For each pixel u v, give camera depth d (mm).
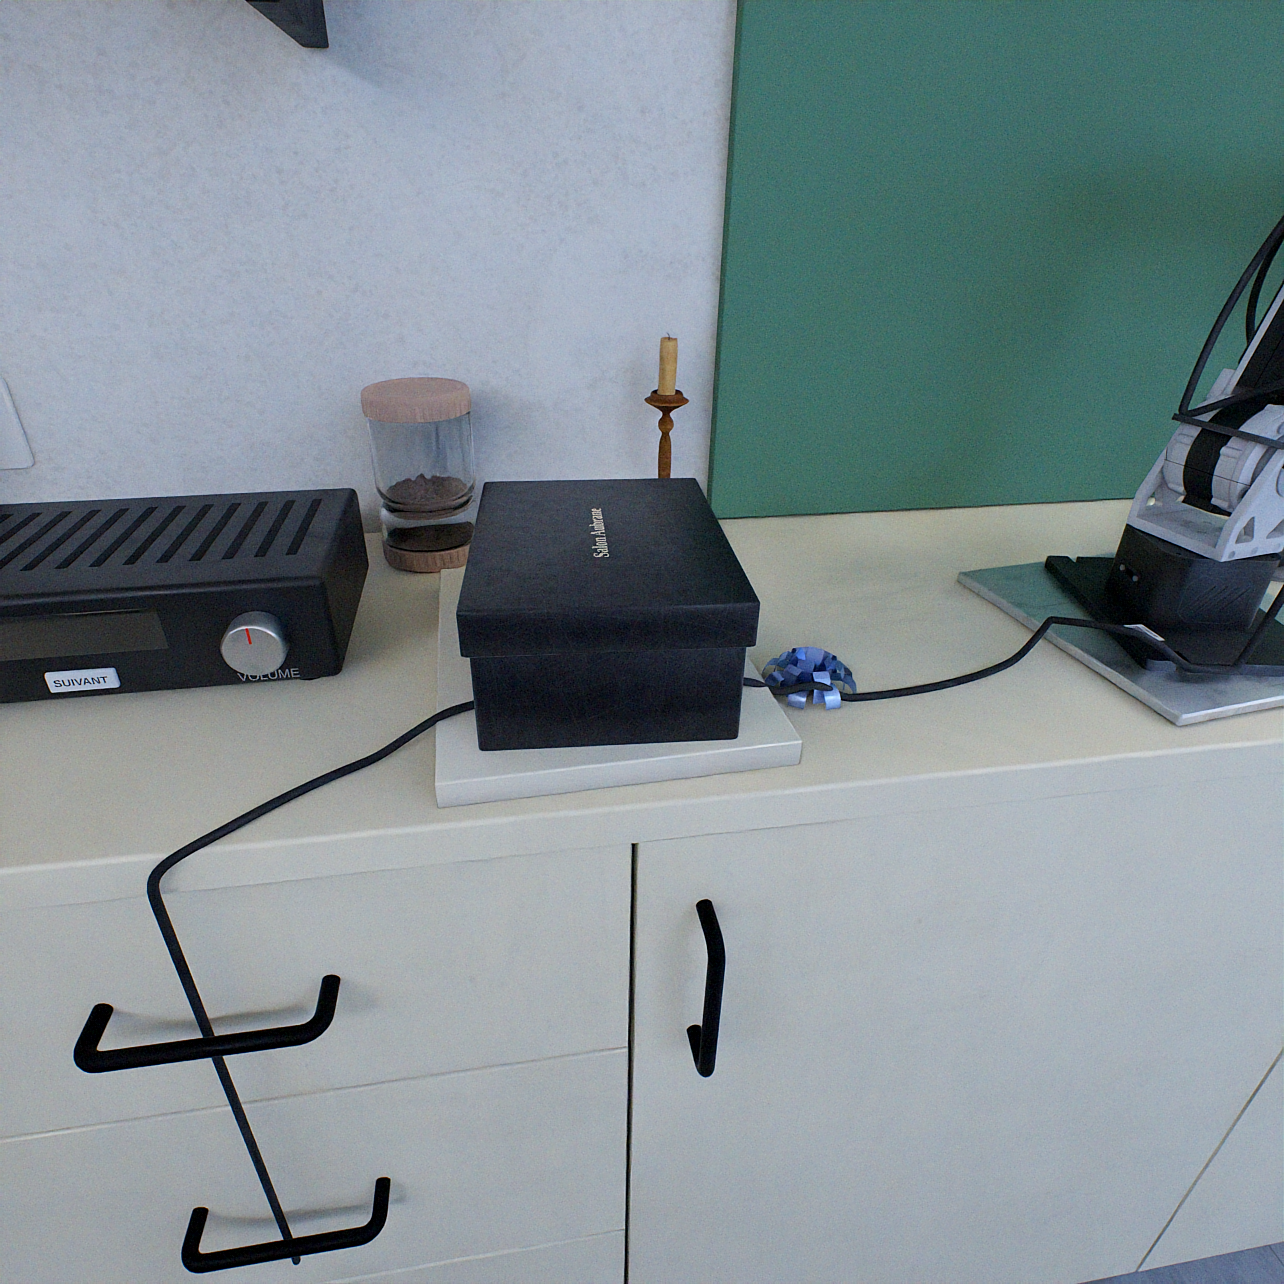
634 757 446
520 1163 608
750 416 769
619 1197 655
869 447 804
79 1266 581
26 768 460
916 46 642
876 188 689
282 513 594
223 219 641
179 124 607
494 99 631
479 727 440
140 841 409
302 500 620
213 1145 538
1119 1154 763
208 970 460
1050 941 579
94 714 507
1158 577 578
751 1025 570
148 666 504
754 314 723
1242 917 603
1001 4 638
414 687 538
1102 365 802
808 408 774
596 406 761
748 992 551
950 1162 717
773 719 479
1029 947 578
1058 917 566
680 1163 644
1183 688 529
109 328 665
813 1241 749
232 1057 499
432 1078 542
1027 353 783
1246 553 555
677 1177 654
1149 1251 896
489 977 501
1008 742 490
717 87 651
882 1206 737
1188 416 558
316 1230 607
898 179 688
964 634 610
